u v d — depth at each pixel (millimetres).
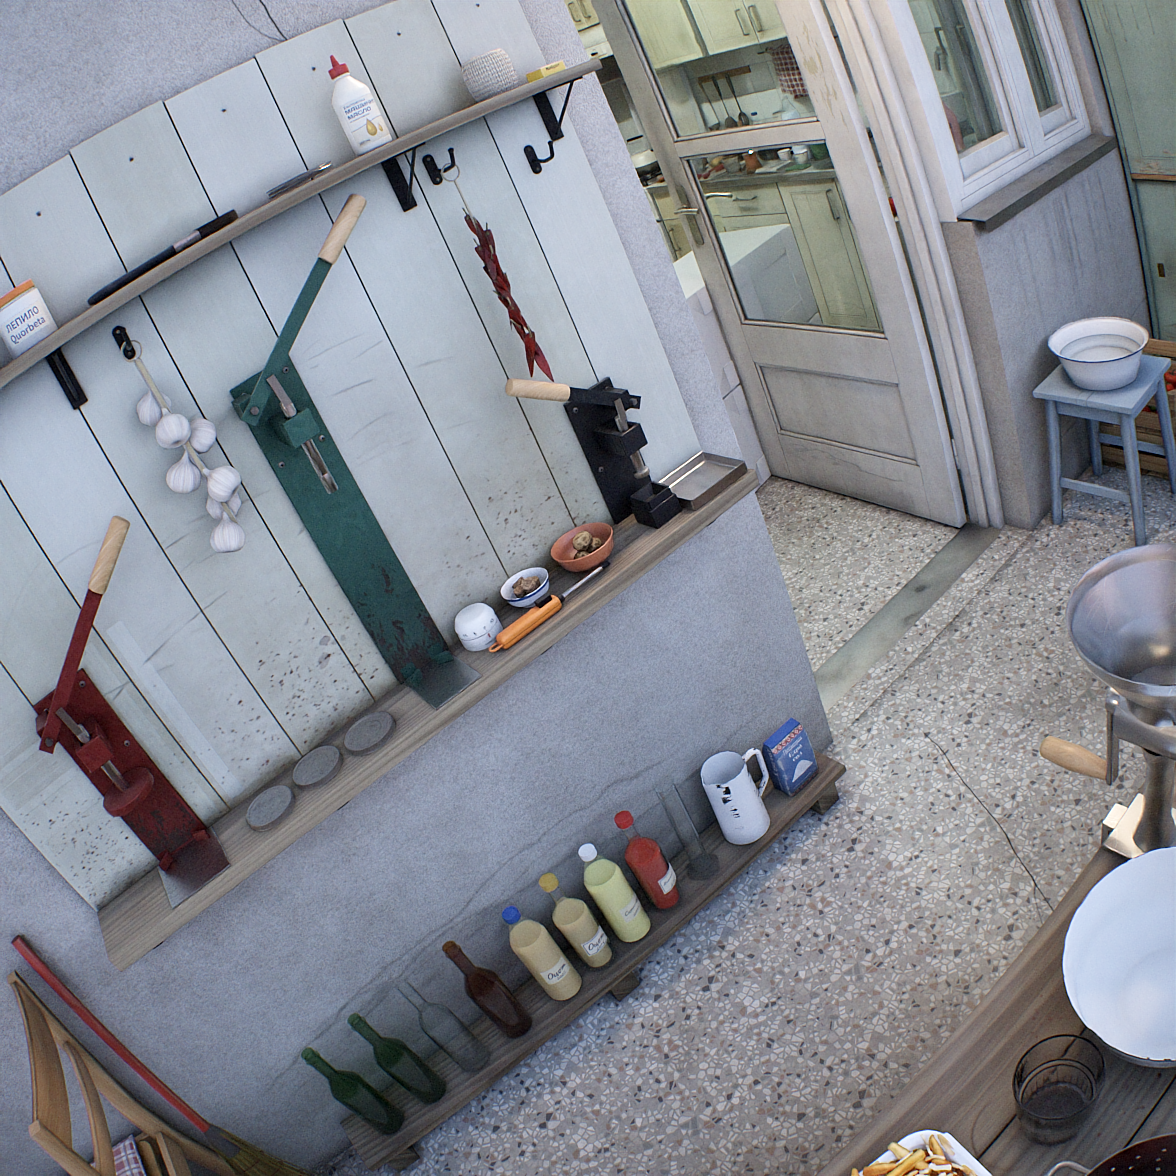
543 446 1561
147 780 1216
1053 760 875
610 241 1530
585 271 1519
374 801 1569
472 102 1327
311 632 1411
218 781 1377
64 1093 1059
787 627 2034
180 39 1072
